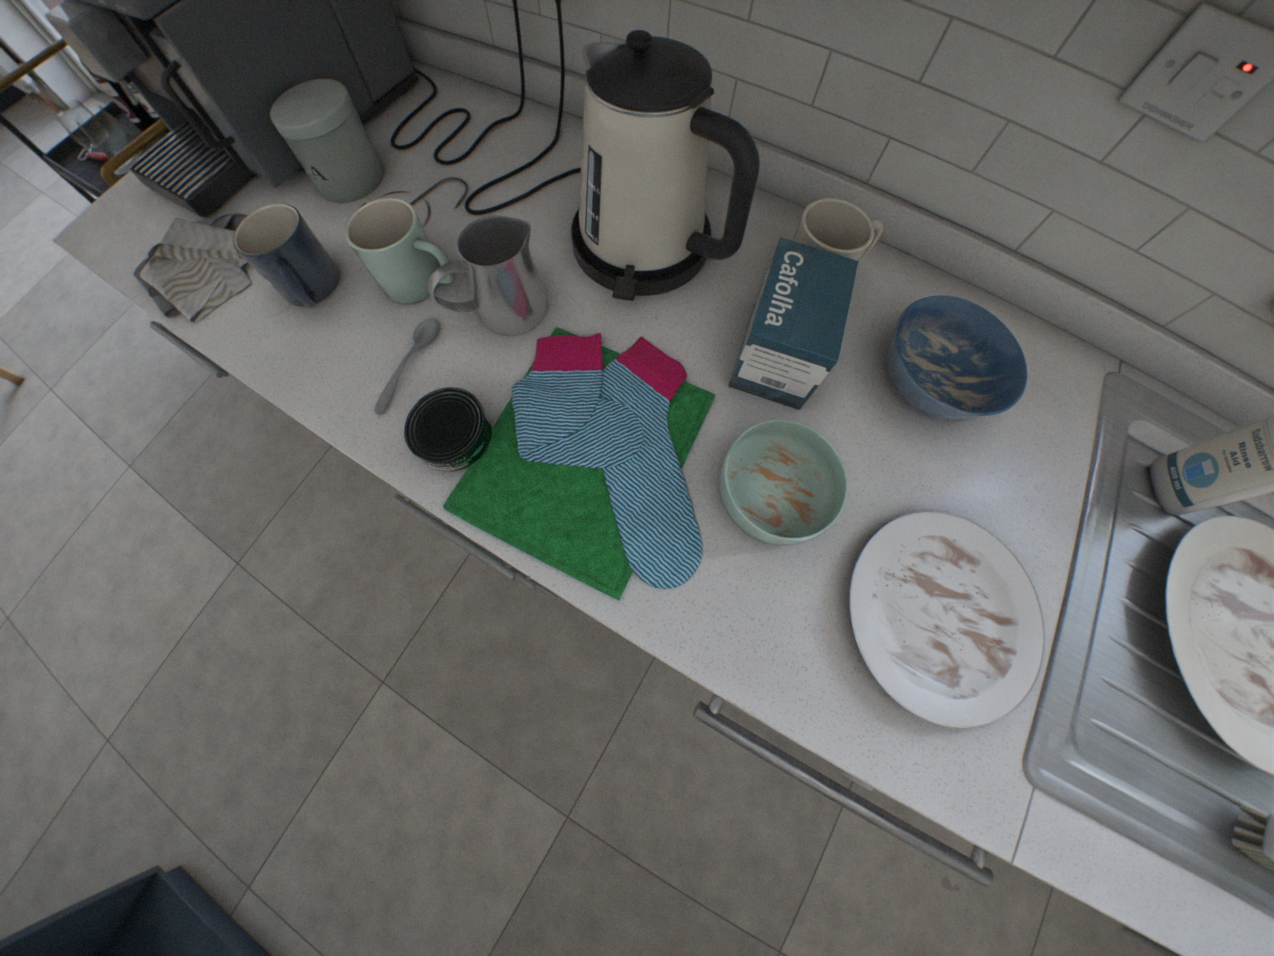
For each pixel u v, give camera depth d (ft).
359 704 3.975
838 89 1.662
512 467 1.634
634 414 1.692
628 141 1.389
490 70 2.350
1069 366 1.824
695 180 1.571
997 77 1.370
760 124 1.933
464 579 4.384
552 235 2.036
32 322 5.485
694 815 3.704
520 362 1.801
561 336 1.812
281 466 4.772
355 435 1.686
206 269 1.903
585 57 1.410
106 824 3.523
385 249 1.612
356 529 4.542
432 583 4.366
